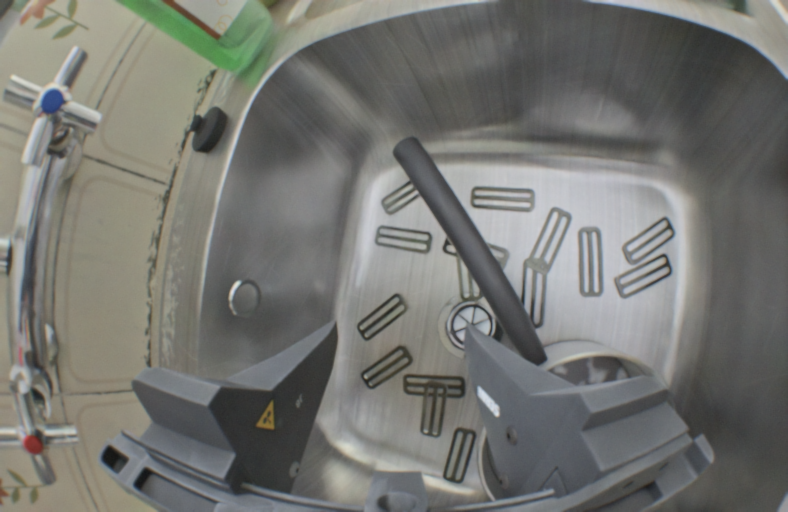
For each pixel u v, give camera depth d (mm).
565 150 213
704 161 133
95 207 136
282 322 218
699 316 137
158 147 183
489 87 175
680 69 90
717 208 128
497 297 154
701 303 138
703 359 122
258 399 58
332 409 265
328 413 261
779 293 56
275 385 67
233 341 174
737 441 54
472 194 249
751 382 63
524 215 229
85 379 118
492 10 111
